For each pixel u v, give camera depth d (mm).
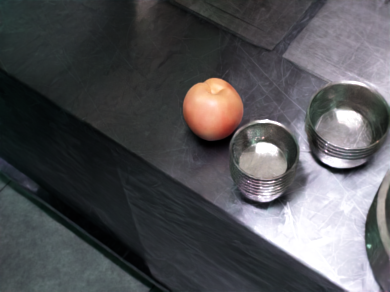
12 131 1299
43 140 1192
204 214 851
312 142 724
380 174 747
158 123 802
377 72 824
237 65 850
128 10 918
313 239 704
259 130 713
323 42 857
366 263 686
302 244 701
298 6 899
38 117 1093
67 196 1438
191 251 1034
